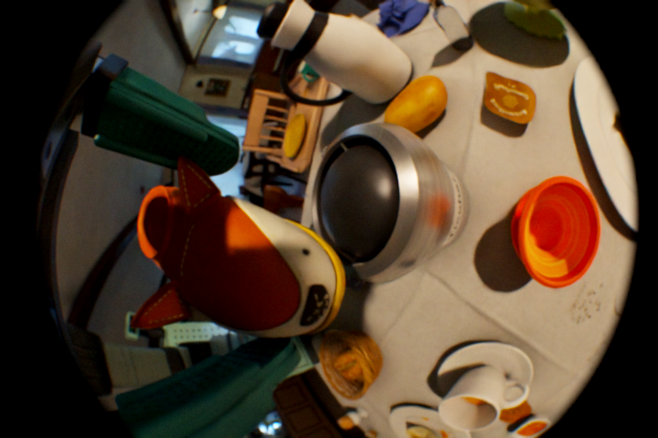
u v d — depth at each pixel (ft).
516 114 0.291
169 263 0.175
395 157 0.289
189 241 0.170
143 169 5.176
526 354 0.215
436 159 0.303
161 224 0.254
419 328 0.678
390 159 0.333
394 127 0.329
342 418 0.802
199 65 6.758
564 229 0.189
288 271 0.168
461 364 0.424
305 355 1.140
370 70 0.597
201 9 2.925
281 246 0.175
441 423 0.330
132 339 0.555
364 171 0.344
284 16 0.353
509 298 0.364
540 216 0.290
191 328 1.229
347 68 0.585
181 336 1.080
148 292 5.065
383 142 0.310
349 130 0.405
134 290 3.731
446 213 0.297
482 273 0.478
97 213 1.824
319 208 0.558
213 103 8.921
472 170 0.522
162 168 7.835
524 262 0.225
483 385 0.226
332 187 0.413
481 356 0.366
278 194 2.429
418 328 0.682
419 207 0.266
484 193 0.487
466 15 0.283
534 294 0.278
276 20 0.352
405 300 0.768
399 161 0.284
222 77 8.330
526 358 0.186
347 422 0.750
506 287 0.385
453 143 0.577
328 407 5.950
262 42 8.279
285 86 0.676
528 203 0.223
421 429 0.392
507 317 0.349
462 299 0.530
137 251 4.700
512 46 0.196
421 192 0.266
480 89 0.419
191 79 6.975
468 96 0.475
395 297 0.822
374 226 0.335
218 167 0.242
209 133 0.174
